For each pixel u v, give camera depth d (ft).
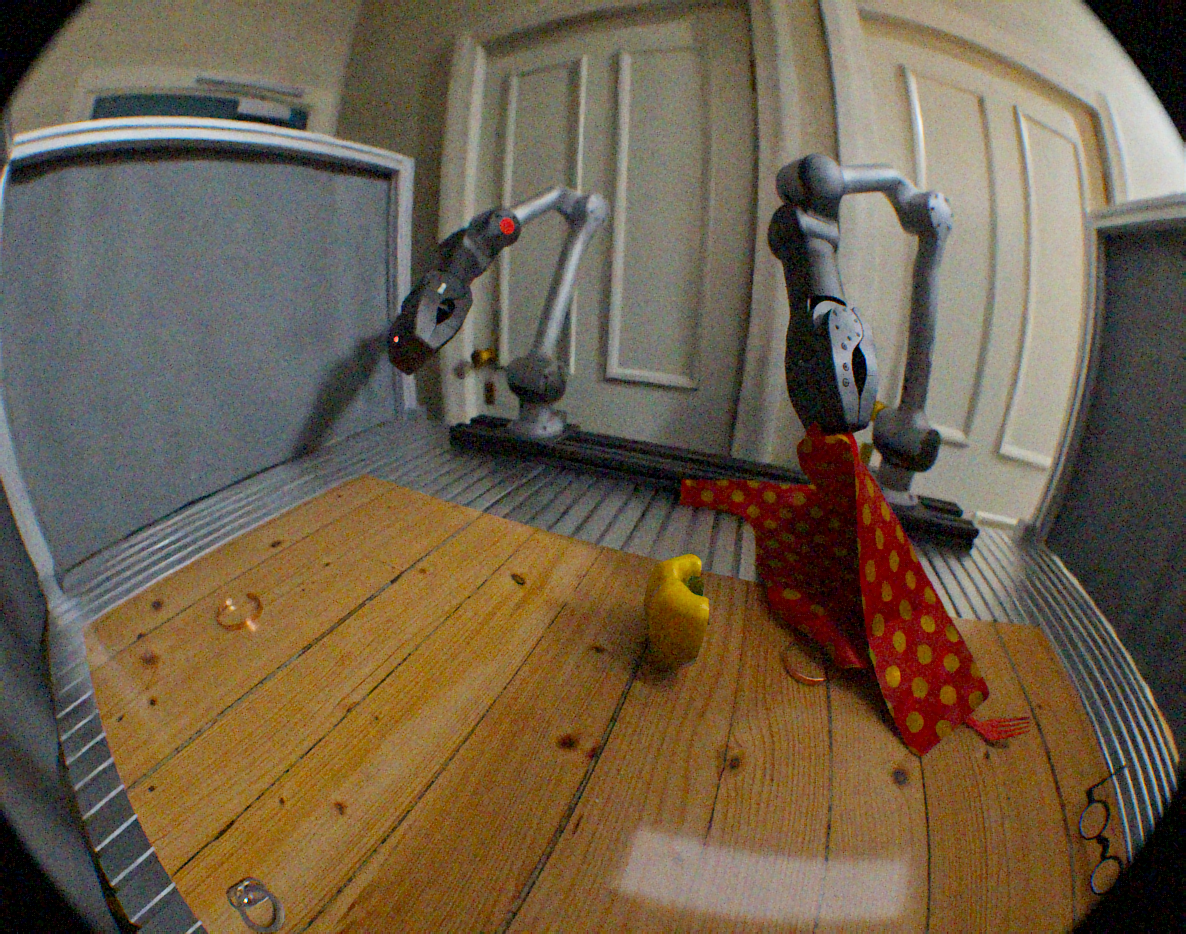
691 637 0.868
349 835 0.482
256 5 1.339
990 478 2.114
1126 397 0.699
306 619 1.046
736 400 2.912
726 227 2.484
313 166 1.787
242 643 0.881
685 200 2.525
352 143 1.853
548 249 3.102
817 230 1.142
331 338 2.417
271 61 2.081
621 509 1.959
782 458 2.807
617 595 1.309
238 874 0.284
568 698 0.914
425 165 3.148
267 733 0.644
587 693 0.931
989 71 0.864
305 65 2.499
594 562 1.483
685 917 0.387
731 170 2.298
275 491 1.836
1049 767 0.339
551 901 0.430
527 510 1.846
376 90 3.002
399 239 2.548
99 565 0.921
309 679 0.839
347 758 0.657
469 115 2.740
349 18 2.520
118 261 0.879
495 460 2.397
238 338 1.755
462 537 1.592
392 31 2.600
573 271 2.236
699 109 2.182
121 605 0.796
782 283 2.321
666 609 0.902
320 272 2.169
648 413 3.254
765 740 0.766
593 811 0.625
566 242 2.210
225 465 1.808
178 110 1.485
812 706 0.840
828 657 0.996
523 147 2.826
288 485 1.916
